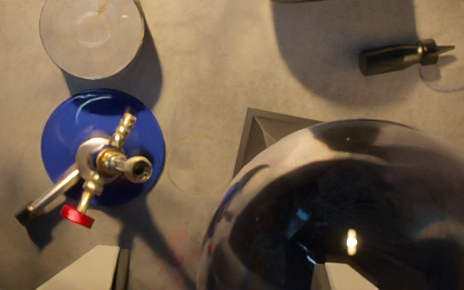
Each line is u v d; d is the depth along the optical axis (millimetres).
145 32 605
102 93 606
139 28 555
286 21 615
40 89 607
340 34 623
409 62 613
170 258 653
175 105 622
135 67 611
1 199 625
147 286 657
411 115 646
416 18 626
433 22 629
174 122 625
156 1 600
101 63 558
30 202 608
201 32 610
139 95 616
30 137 615
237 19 610
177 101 621
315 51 624
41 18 546
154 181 635
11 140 614
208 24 609
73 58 555
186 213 645
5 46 596
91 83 610
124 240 645
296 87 629
